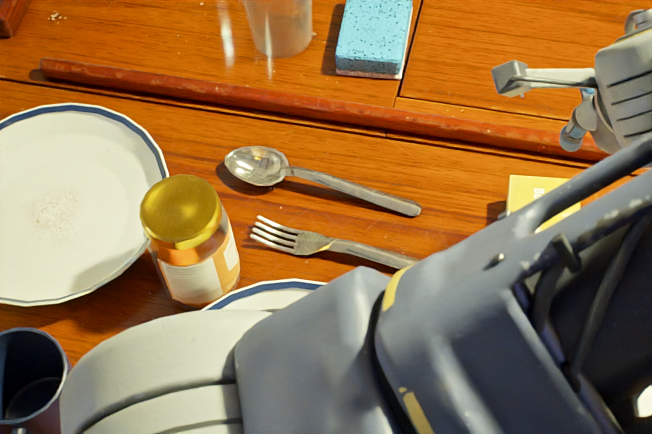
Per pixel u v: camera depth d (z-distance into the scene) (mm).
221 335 418
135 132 1071
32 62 1170
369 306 383
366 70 1120
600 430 351
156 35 1179
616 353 351
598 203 342
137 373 413
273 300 976
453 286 356
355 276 386
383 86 1123
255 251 1030
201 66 1152
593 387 355
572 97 1101
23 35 1191
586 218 339
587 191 388
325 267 1017
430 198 1049
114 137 1089
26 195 1076
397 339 356
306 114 1100
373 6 1138
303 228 1040
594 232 335
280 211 1052
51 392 964
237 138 1100
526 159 1069
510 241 364
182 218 916
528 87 701
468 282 352
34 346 923
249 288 969
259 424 387
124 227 1049
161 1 1205
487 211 1037
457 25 1160
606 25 1147
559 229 344
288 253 1027
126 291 1017
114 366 419
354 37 1118
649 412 882
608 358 352
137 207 1056
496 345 346
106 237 1044
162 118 1120
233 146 1096
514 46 1140
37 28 1195
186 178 936
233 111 1119
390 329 359
